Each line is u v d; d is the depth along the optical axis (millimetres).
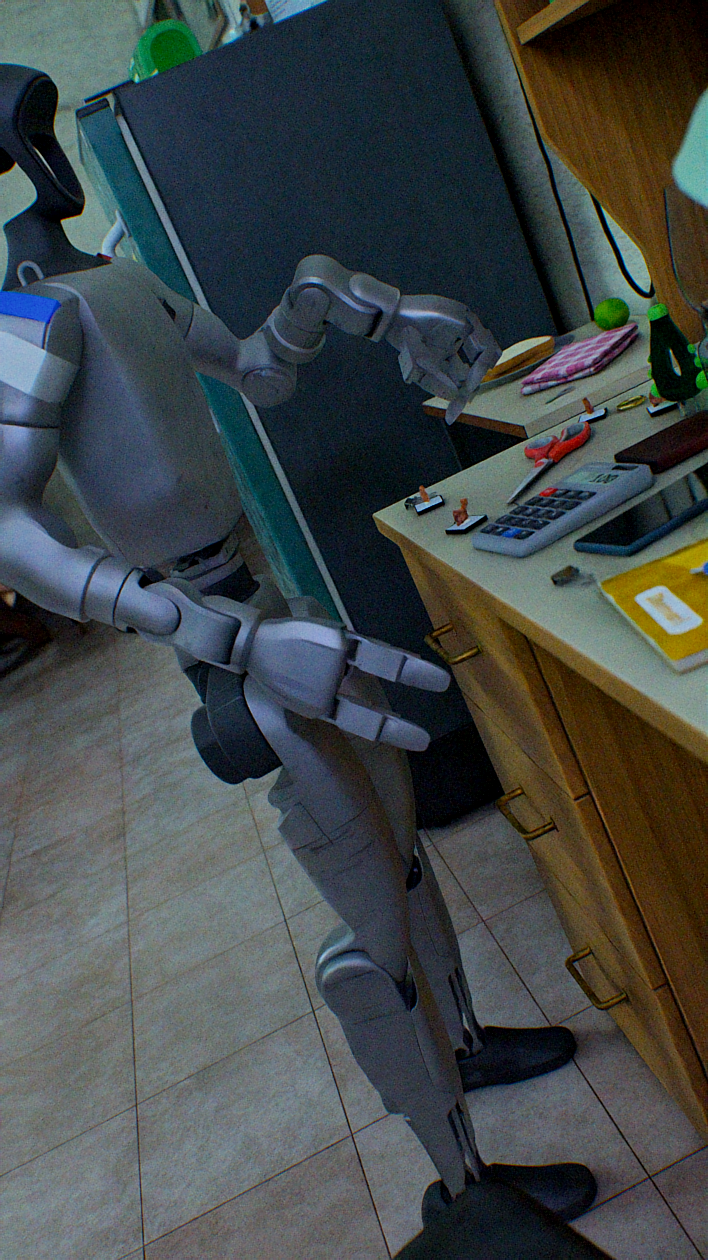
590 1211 1367
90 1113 1931
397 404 2066
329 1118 1685
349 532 2101
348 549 2107
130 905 2540
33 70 1118
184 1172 1710
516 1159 1480
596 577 915
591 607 864
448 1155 1369
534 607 911
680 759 1126
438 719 2219
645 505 993
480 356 1297
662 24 1334
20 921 2697
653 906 1156
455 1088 1332
